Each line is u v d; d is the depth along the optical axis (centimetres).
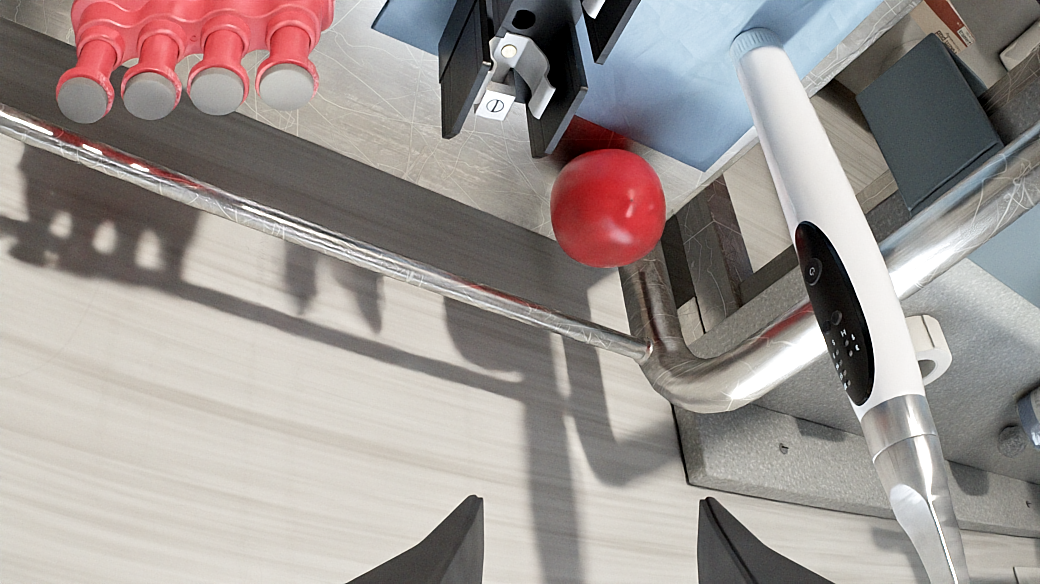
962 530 68.8
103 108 23.8
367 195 46.4
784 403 56.1
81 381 29.8
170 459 30.6
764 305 49.2
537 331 49.0
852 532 57.6
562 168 37.5
